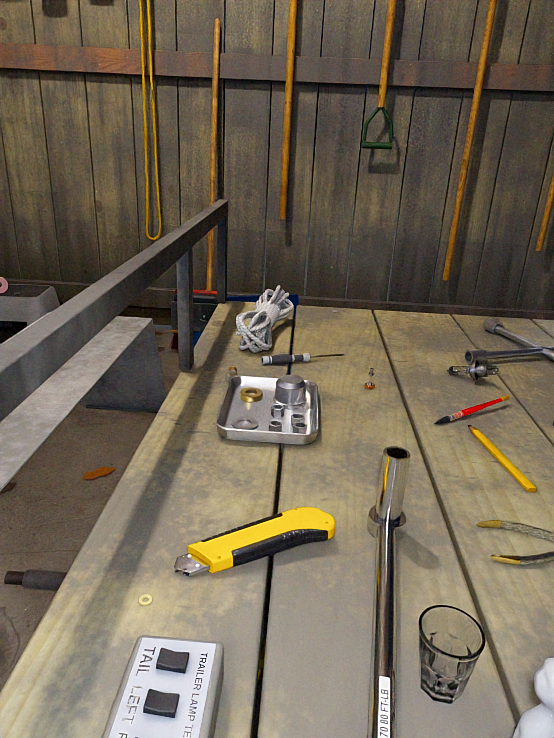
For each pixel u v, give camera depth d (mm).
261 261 2539
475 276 2501
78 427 1779
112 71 2248
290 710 427
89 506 1412
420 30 2156
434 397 959
